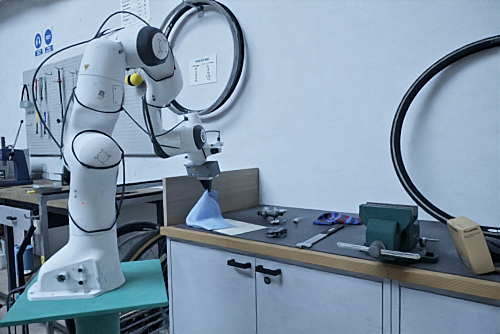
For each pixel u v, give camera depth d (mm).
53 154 3286
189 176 1503
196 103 2208
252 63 1948
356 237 1244
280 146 1878
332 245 1155
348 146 1664
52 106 3193
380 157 1582
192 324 1443
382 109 1565
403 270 934
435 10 1422
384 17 1536
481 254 867
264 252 1189
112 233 967
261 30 1901
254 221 1536
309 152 1783
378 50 1559
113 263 964
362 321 1029
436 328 916
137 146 2531
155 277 1028
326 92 1711
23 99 3568
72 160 883
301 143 1805
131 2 2506
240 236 1294
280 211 1703
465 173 1397
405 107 1423
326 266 1061
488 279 849
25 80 3465
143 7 2436
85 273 920
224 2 2033
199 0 2015
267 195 1945
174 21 2214
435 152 1454
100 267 926
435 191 1463
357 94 1625
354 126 1642
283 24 1823
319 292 1104
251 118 1975
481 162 1364
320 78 1724
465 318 876
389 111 1548
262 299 1232
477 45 1317
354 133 1644
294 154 1833
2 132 3909
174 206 1522
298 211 1734
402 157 1529
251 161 1993
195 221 1486
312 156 1774
